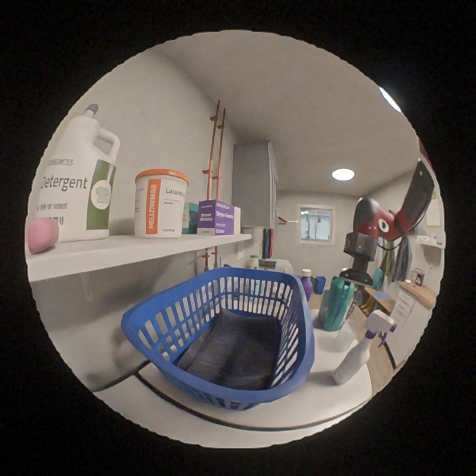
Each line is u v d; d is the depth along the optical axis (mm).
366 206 239
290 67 251
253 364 302
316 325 493
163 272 507
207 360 294
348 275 268
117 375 160
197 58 203
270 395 73
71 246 72
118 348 236
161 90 275
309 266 3018
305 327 200
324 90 358
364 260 236
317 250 2935
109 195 170
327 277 2856
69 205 87
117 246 107
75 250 61
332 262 2804
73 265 52
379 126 346
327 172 1748
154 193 213
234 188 1106
